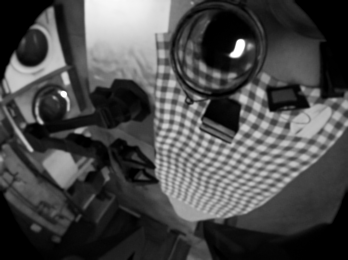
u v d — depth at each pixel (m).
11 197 1.850
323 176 1.300
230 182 0.479
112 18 0.478
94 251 0.052
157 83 0.358
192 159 0.479
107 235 4.042
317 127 0.269
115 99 0.603
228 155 0.410
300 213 1.754
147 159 0.375
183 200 0.685
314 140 0.289
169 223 3.889
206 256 4.936
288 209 1.794
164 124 0.422
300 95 0.215
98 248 0.055
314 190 1.446
